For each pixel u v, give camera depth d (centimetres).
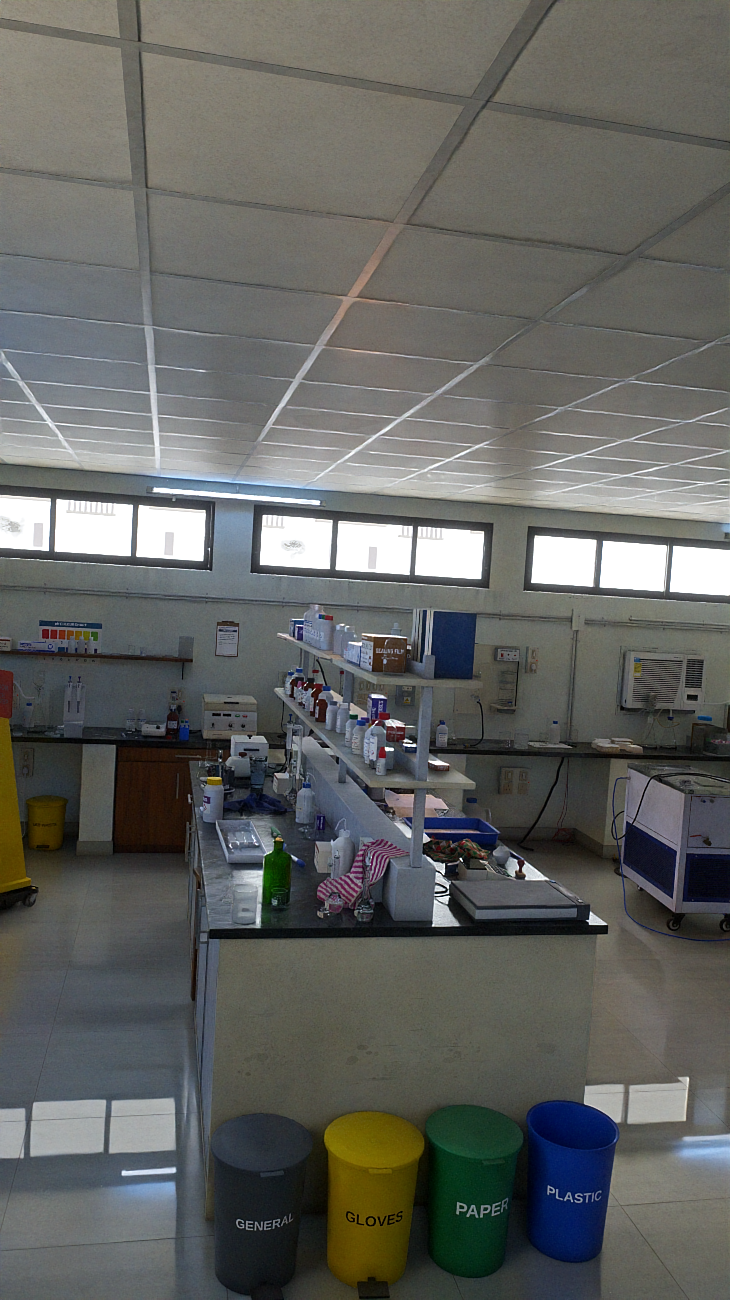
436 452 484.9
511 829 745.6
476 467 530.0
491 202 178.5
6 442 544.2
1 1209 276.5
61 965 452.9
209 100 147.3
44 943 478.7
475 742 714.9
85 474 665.1
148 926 511.2
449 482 604.7
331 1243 258.0
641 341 264.0
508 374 311.1
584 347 273.5
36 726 664.3
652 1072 382.7
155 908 540.1
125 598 676.7
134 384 362.8
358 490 682.5
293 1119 279.6
